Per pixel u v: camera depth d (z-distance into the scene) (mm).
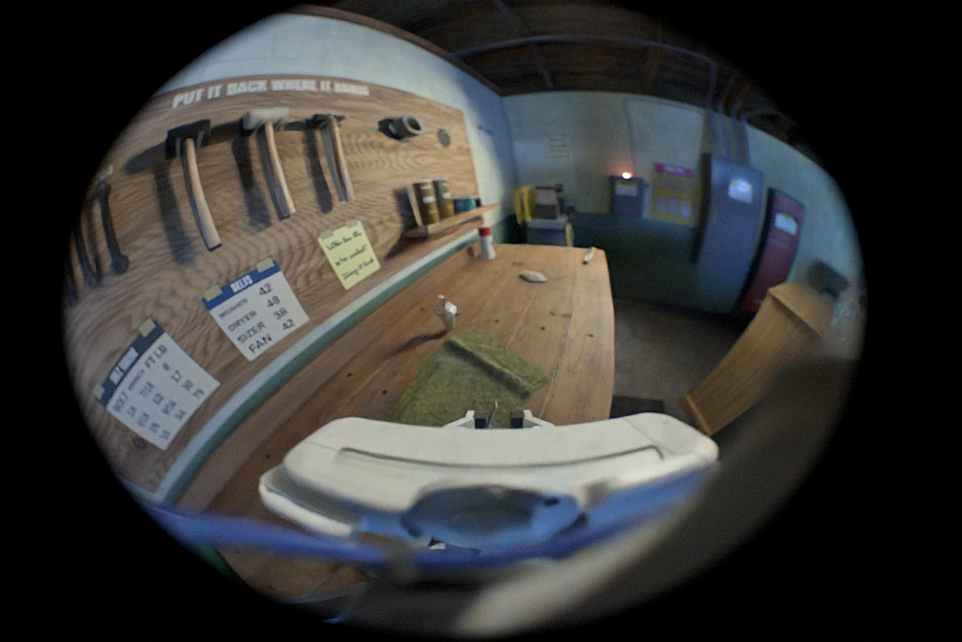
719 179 728
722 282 1322
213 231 221
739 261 1004
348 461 72
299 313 473
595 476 55
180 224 170
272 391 424
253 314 365
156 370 143
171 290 185
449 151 836
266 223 347
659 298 1849
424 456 81
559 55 529
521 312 714
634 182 1207
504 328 657
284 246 404
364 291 654
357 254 599
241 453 274
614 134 1067
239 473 236
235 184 244
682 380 1072
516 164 1656
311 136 335
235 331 327
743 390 470
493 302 790
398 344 658
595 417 359
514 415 142
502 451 84
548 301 747
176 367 191
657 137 883
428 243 882
